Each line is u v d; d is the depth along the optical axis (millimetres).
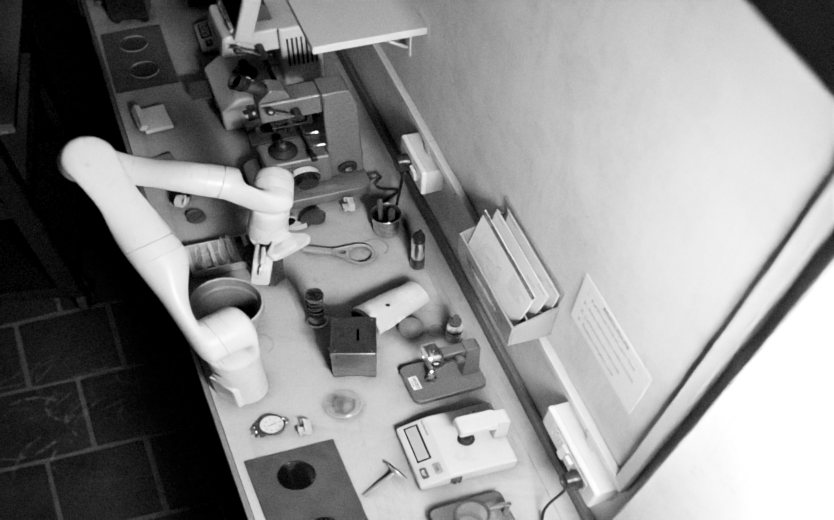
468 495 1919
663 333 1282
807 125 843
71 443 2794
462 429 1828
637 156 1180
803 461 943
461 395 2045
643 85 1103
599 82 1208
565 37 1256
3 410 2849
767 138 908
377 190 2354
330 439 1980
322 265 2227
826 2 867
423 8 1793
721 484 1143
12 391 2887
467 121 1778
